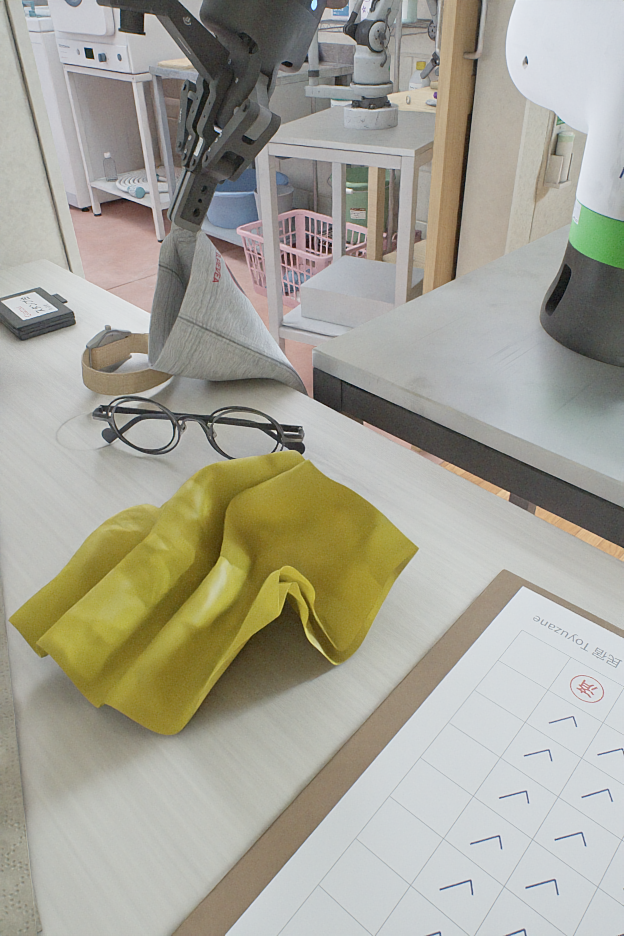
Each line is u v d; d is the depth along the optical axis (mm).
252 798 273
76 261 843
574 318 506
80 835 263
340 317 2052
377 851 250
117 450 468
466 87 1401
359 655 327
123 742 293
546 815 259
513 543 386
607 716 292
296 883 242
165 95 3799
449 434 464
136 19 425
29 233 793
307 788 271
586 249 488
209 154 466
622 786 268
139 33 429
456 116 1417
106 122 3656
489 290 607
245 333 512
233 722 300
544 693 302
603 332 490
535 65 546
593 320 494
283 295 2804
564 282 533
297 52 456
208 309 502
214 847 258
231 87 457
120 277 3012
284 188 2985
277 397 519
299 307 2179
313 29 459
